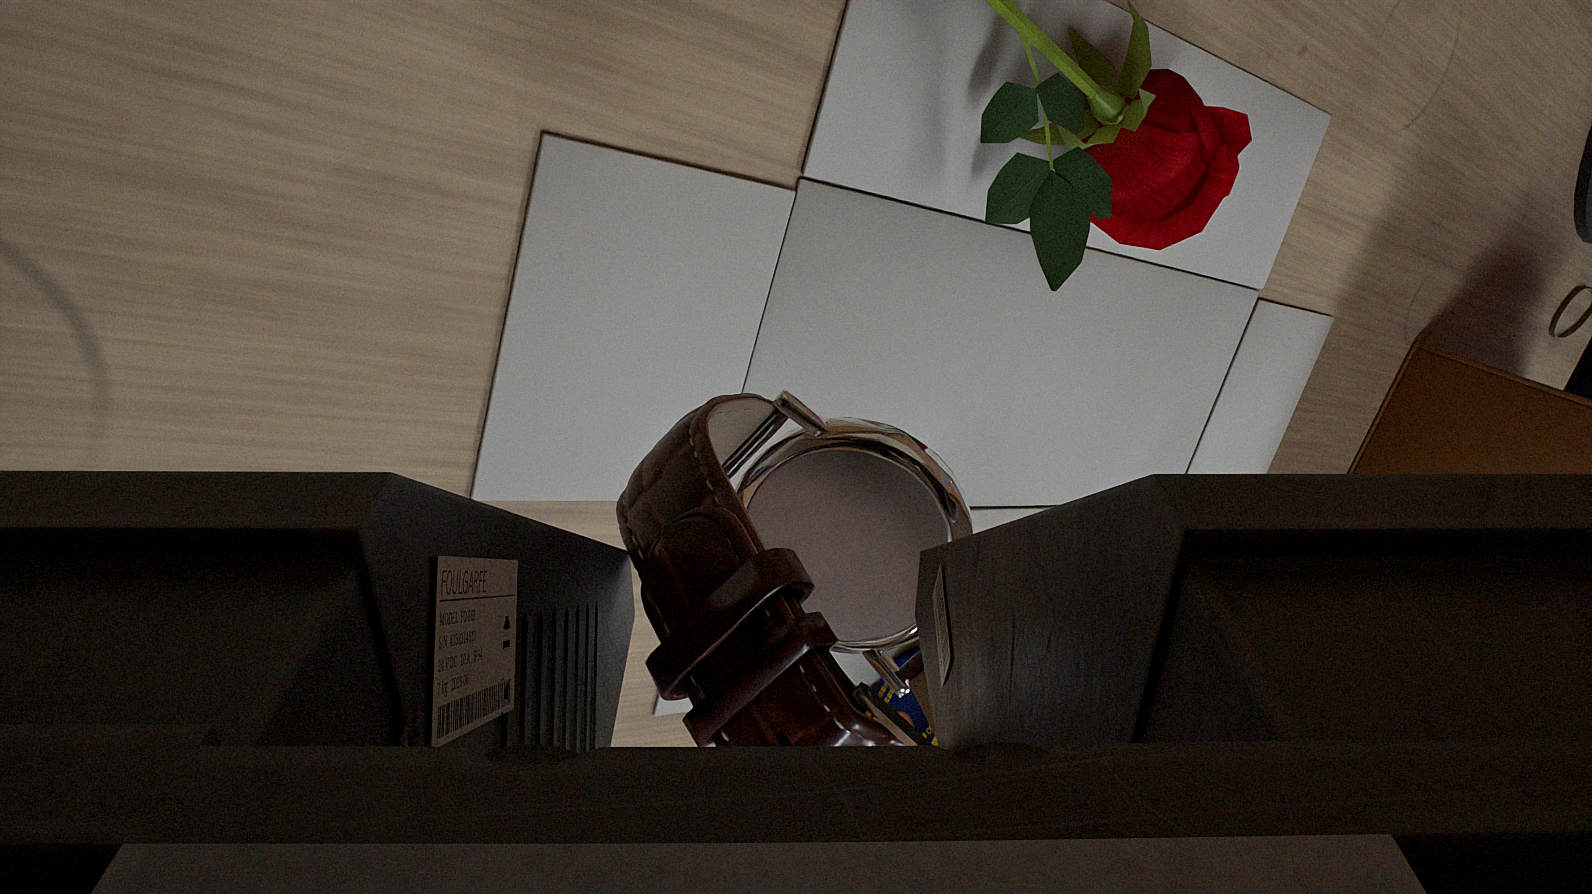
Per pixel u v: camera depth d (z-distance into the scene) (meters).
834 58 0.327
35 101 0.221
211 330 0.259
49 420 0.246
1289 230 0.524
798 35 0.319
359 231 0.269
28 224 0.229
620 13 0.285
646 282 0.321
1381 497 0.053
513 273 0.298
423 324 0.289
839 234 0.357
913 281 0.386
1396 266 0.606
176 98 0.235
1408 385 0.660
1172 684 0.052
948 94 0.359
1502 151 0.626
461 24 0.263
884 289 0.379
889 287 0.380
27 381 0.241
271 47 0.241
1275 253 0.519
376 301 0.279
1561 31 0.607
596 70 0.288
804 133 0.335
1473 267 0.669
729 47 0.308
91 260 0.238
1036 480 0.482
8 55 0.215
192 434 0.266
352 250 0.270
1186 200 0.381
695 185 0.317
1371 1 0.484
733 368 0.353
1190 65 0.426
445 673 0.061
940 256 0.389
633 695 0.394
